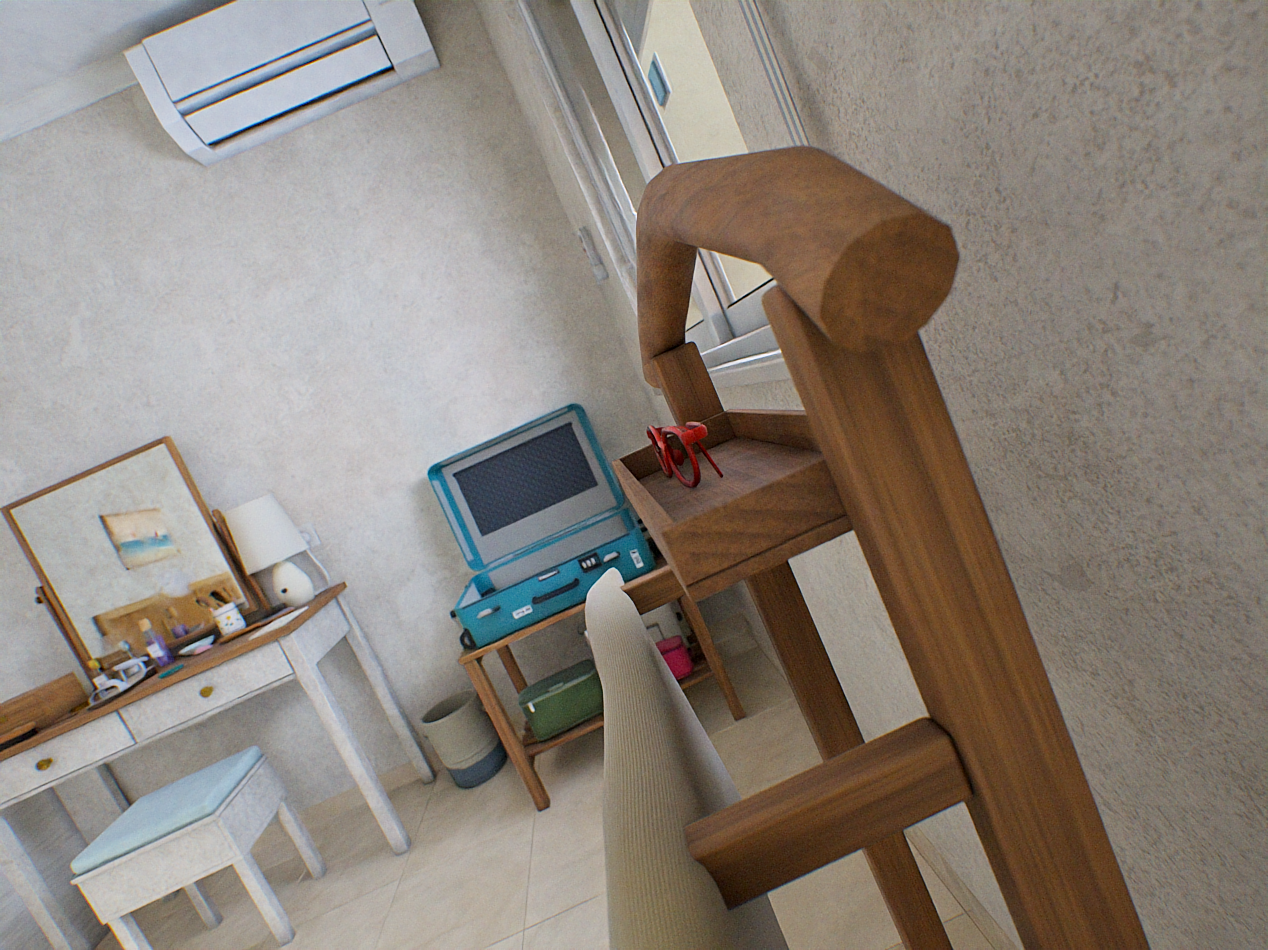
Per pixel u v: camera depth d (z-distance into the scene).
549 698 1.882
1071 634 0.457
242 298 2.155
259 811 1.847
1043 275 0.340
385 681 2.276
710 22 0.576
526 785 1.835
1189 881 0.451
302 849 1.992
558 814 1.799
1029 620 0.502
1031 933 0.253
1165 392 0.301
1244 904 0.406
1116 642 0.414
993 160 0.339
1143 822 0.474
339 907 1.814
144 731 1.844
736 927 0.246
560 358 2.255
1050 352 0.359
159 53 1.874
